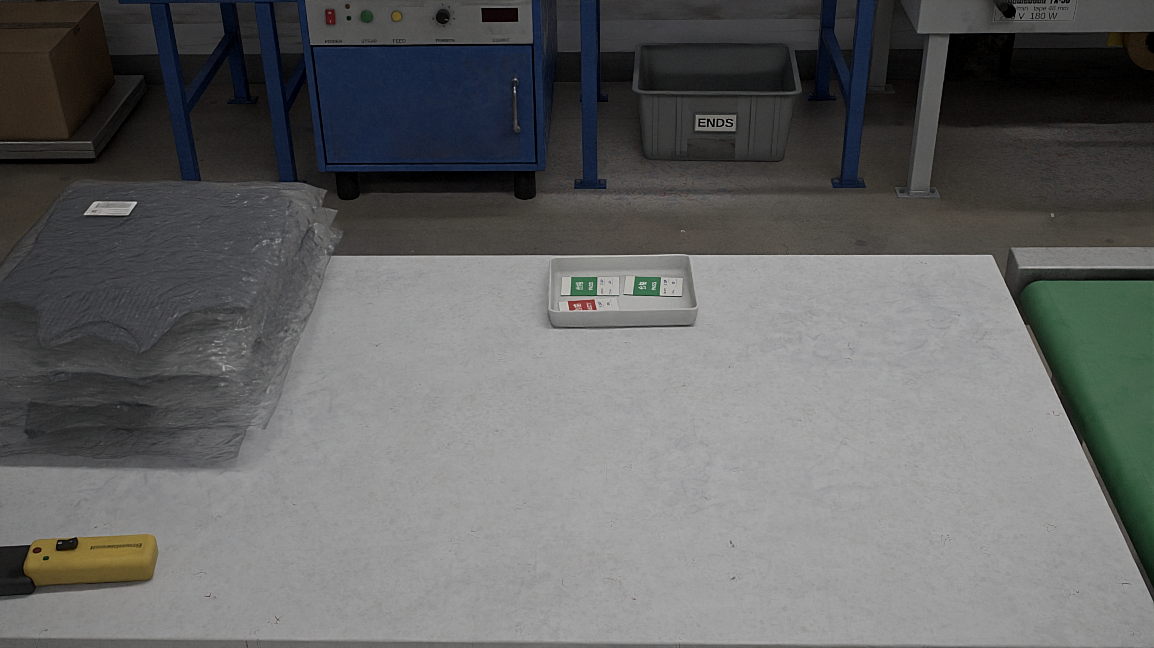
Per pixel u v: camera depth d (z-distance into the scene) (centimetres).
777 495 153.8
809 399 169.3
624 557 145.6
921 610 138.1
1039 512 150.4
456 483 156.7
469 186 377.8
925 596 139.8
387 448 162.6
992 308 186.4
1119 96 421.1
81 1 411.2
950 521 149.5
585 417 167.0
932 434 162.8
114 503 154.9
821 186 373.5
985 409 166.8
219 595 142.0
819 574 142.8
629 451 161.1
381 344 181.8
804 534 148.2
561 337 182.4
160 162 394.8
